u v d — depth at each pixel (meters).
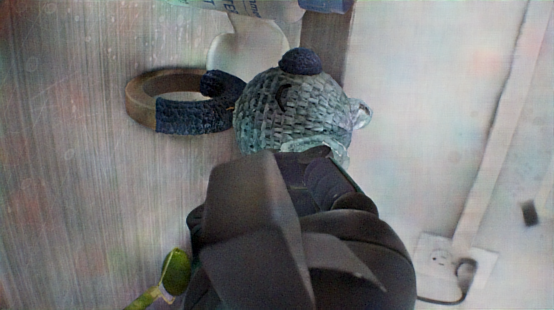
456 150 0.565
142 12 0.252
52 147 0.212
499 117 0.511
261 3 0.238
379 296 0.090
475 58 0.509
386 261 0.097
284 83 0.217
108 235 0.278
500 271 0.615
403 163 0.599
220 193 0.087
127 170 0.281
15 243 0.202
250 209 0.078
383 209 0.640
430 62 0.530
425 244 0.635
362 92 0.577
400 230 0.645
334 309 0.086
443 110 0.549
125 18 0.239
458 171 0.576
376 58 0.552
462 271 0.603
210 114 0.230
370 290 0.090
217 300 0.091
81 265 0.257
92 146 0.242
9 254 0.199
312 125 0.213
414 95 0.555
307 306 0.079
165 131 0.230
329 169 0.134
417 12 0.510
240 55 0.387
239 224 0.075
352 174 0.634
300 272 0.076
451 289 0.657
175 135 0.329
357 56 0.559
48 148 0.210
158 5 0.265
